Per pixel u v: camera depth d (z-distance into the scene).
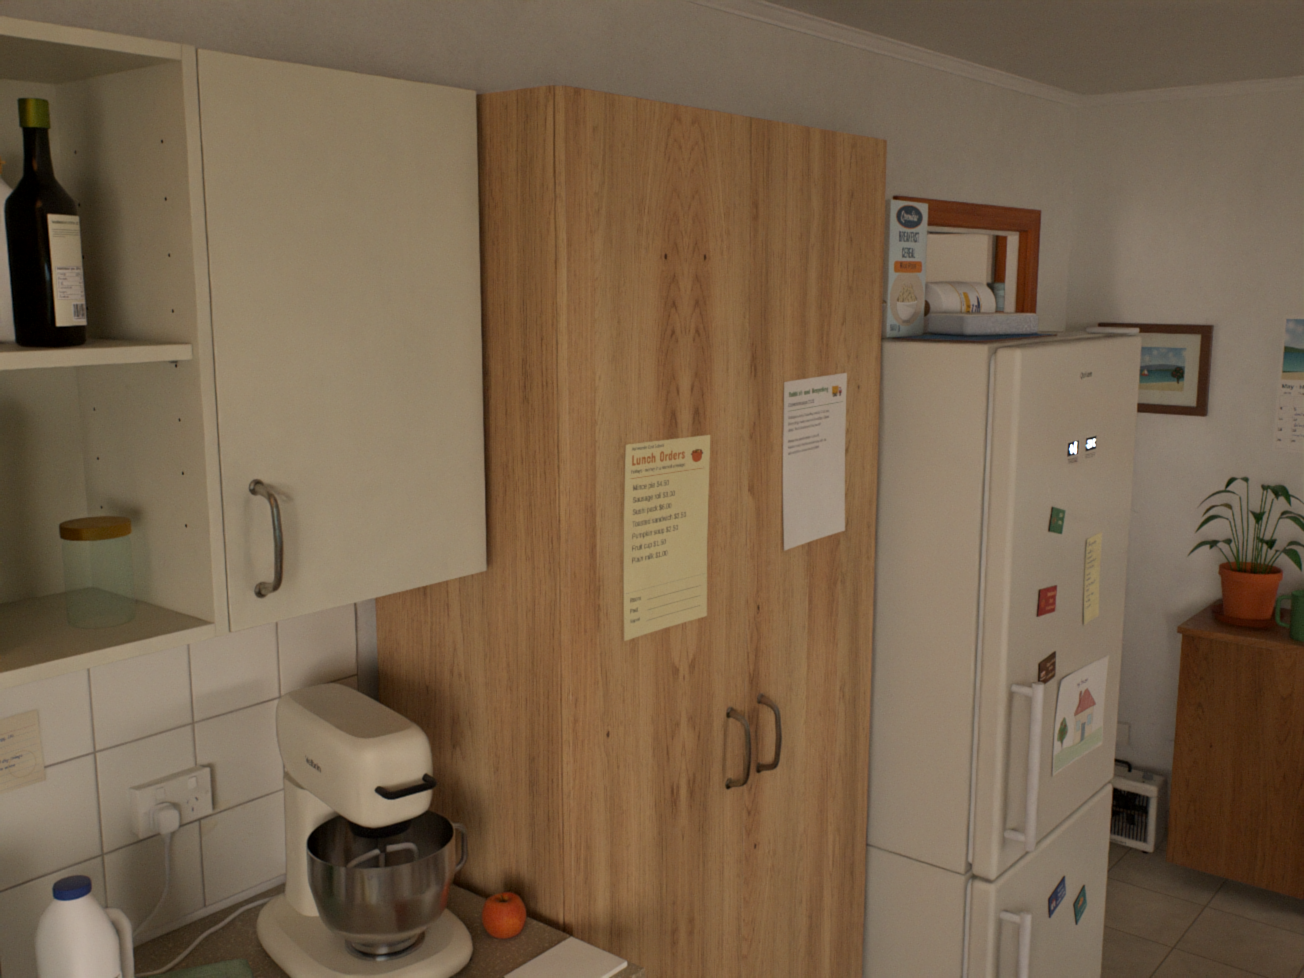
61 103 1.587
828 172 2.230
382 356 1.671
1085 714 2.819
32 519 1.627
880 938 2.700
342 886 1.654
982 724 2.484
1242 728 3.718
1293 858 3.676
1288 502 3.661
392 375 1.688
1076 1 2.742
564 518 1.803
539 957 1.777
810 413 2.266
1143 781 4.112
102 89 1.522
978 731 2.496
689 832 2.113
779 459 2.206
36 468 1.624
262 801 1.976
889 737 2.621
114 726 1.771
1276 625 3.793
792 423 2.223
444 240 1.733
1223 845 3.797
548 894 1.925
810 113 2.978
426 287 1.717
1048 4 2.772
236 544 1.530
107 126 1.526
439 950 1.742
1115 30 3.065
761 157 2.069
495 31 2.192
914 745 2.586
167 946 1.822
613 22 2.421
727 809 2.195
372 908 1.655
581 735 1.870
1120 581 2.913
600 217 1.782
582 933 1.921
